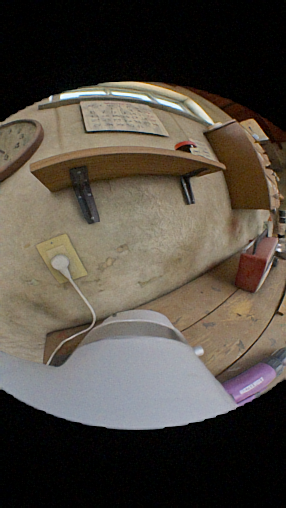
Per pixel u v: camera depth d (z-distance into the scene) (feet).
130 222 0.827
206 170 0.616
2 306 0.582
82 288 0.852
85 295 0.880
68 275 0.700
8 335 0.630
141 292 1.078
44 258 0.660
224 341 0.465
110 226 0.786
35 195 0.515
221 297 0.871
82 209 0.647
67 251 0.711
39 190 0.514
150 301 1.168
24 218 0.537
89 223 0.694
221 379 0.199
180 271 1.177
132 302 1.082
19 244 0.573
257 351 0.255
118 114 0.340
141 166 0.516
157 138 0.607
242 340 0.400
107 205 0.728
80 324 0.956
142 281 1.037
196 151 0.471
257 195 0.781
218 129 0.459
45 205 0.572
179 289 1.183
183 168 0.599
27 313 0.710
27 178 0.435
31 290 0.689
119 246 0.857
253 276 0.694
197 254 1.198
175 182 0.836
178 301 1.015
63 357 0.404
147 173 0.656
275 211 1.638
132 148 0.329
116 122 0.398
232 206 1.203
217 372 0.262
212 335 0.554
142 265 0.981
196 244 1.144
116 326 0.182
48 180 0.365
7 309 0.610
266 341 0.277
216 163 0.501
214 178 0.976
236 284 0.894
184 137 0.660
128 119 0.401
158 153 0.373
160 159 0.440
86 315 0.946
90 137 0.451
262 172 0.529
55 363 0.343
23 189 0.457
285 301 0.414
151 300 1.168
